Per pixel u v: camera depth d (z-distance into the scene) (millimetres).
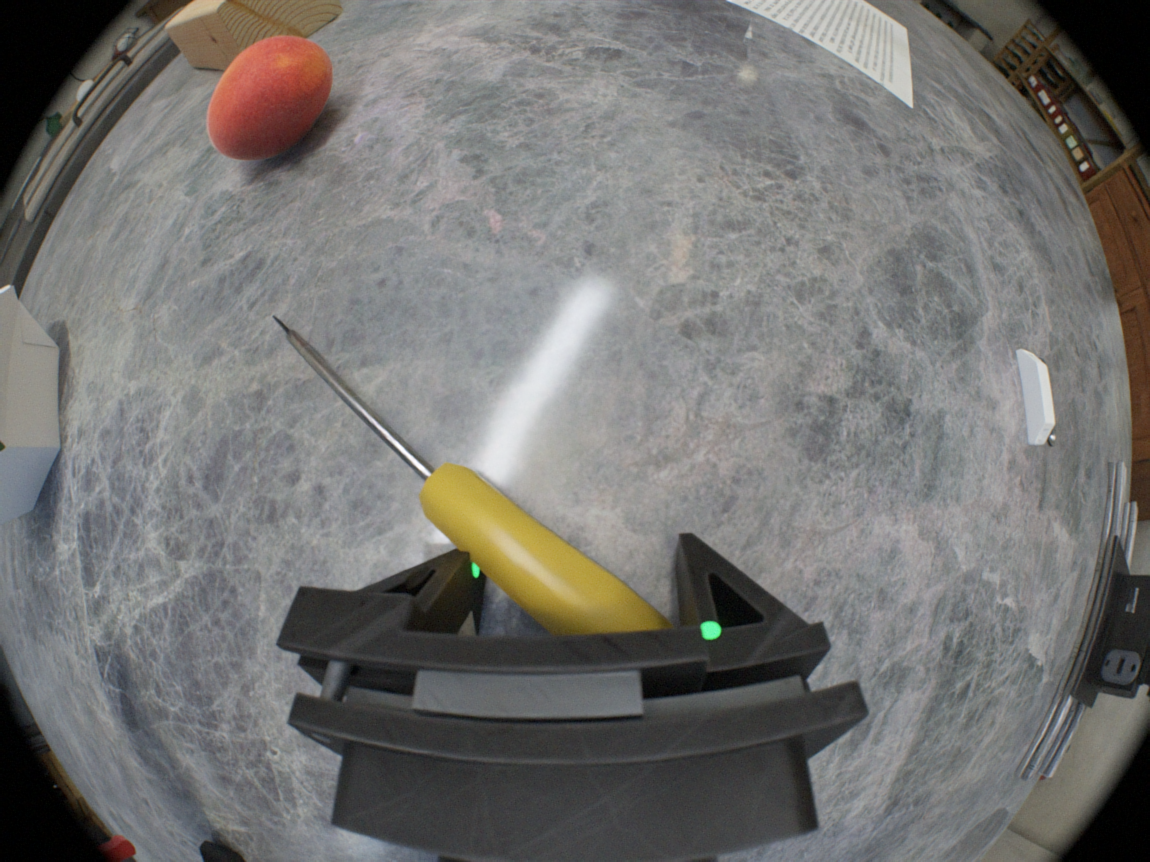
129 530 129
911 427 155
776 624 94
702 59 177
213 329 144
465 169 158
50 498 121
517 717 63
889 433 154
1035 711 141
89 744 93
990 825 126
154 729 113
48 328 133
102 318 140
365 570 137
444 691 66
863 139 178
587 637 72
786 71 182
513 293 152
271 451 140
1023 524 155
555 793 52
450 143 160
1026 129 238
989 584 150
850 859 127
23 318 80
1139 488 400
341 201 154
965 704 141
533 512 143
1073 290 190
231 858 95
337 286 149
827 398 154
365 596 81
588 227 157
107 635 118
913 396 157
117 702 111
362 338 147
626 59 173
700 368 152
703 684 92
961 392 160
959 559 150
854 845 128
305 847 114
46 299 135
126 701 113
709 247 159
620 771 55
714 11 189
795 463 150
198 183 153
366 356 146
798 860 127
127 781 96
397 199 155
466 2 179
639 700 64
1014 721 140
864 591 146
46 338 114
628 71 171
